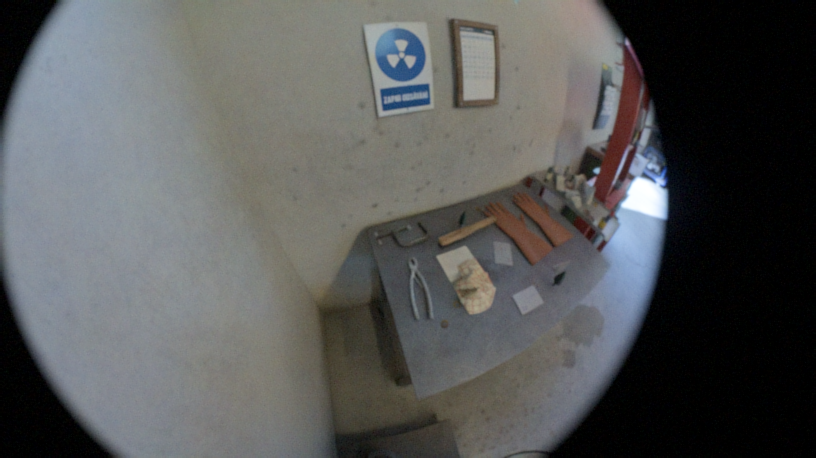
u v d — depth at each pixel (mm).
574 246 383
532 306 334
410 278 550
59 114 81
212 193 435
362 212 779
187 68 361
